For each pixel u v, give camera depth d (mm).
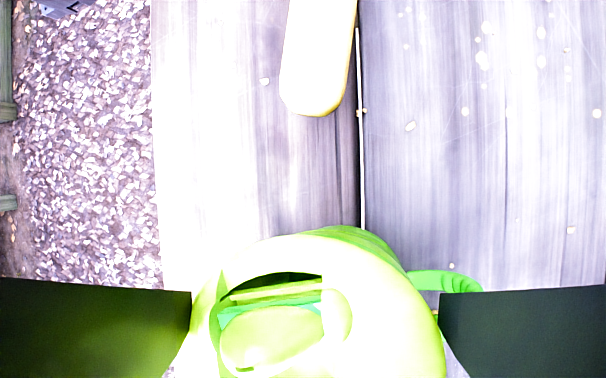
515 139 151
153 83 198
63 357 52
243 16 180
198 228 198
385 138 167
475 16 151
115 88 1078
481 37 151
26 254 1268
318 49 128
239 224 191
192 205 198
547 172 149
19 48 1186
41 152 1195
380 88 165
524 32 146
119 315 67
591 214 145
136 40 1043
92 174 1134
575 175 146
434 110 160
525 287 156
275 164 183
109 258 1147
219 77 186
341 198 175
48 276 1243
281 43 176
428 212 165
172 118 196
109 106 1090
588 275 147
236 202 190
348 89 170
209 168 193
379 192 170
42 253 1240
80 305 57
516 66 148
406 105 163
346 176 174
